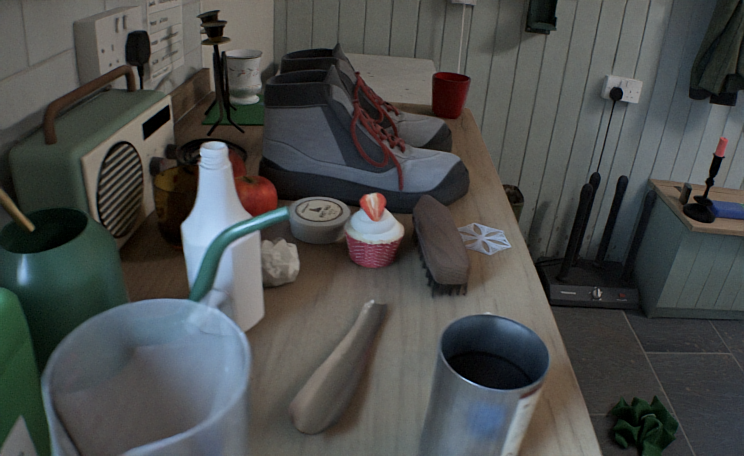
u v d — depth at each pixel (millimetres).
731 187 2142
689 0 1764
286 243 591
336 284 588
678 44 1852
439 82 1080
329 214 663
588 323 2011
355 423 424
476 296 587
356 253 616
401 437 415
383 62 1779
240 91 1080
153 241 633
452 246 588
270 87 682
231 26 1357
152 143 646
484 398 326
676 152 2074
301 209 669
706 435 1525
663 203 2000
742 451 1462
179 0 977
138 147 608
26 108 552
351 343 504
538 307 576
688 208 1852
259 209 653
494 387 414
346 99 698
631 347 1896
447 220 639
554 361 502
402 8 1838
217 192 444
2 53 493
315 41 1904
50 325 377
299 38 1899
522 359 385
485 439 344
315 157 721
